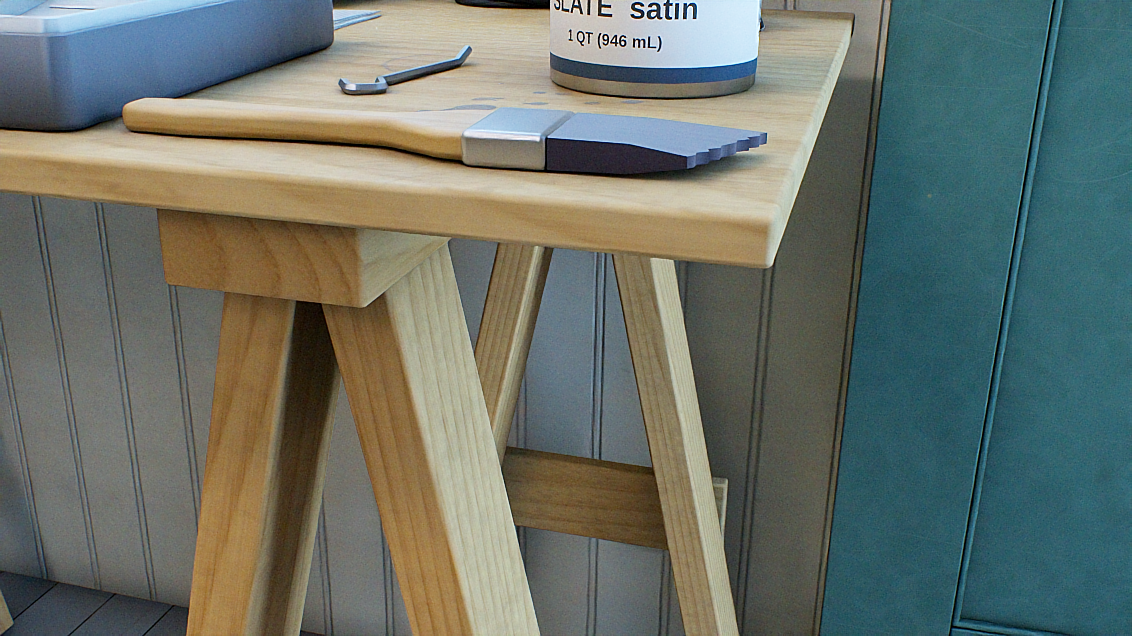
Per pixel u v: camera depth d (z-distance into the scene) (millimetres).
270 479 528
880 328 927
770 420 1109
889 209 891
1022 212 868
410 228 398
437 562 515
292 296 445
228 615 562
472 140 413
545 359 1153
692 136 421
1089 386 909
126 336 1291
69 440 1371
